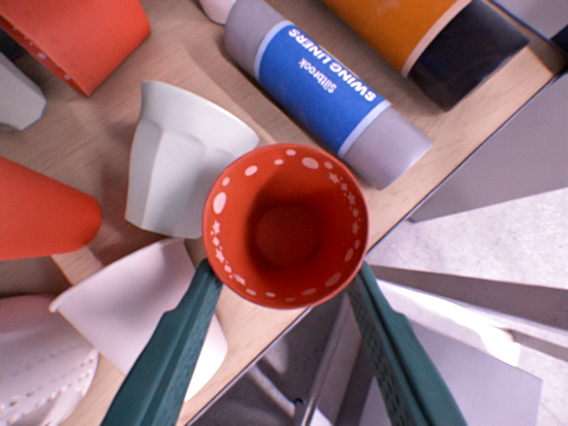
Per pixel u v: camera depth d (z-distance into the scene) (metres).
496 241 0.733
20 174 0.138
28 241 0.144
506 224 0.745
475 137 0.213
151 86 0.131
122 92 0.226
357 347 0.535
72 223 0.169
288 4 0.248
